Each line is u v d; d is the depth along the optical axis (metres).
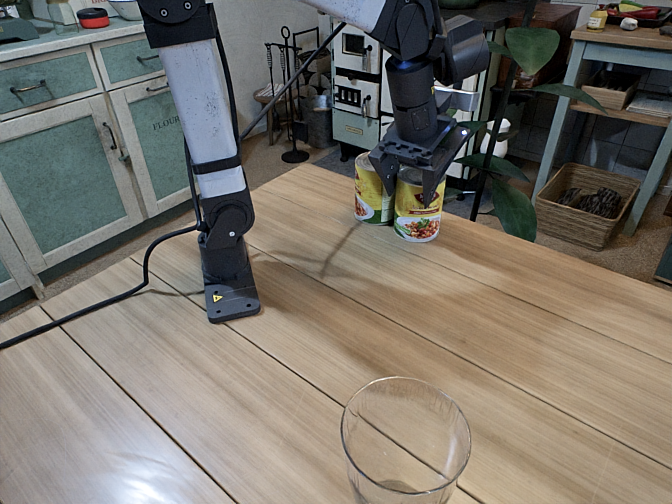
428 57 0.536
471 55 0.548
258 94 2.737
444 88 0.656
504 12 1.862
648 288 0.624
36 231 1.707
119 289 0.657
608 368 0.520
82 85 1.633
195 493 0.422
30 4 1.805
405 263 0.685
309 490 0.421
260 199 0.851
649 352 0.536
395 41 0.509
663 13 1.737
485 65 0.563
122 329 0.593
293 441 0.461
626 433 0.456
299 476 0.432
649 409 0.477
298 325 0.589
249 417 0.484
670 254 1.655
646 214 2.117
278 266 0.688
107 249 2.009
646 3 1.948
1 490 0.430
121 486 0.430
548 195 2.108
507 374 0.518
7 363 0.554
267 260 0.701
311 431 0.469
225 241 0.597
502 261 0.681
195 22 0.449
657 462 0.434
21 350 0.570
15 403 0.507
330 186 0.882
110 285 0.665
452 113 0.884
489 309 0.601
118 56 1.691
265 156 2.750
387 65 0.562
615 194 2.034
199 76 0.488
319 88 2.979
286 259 0.702
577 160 2.435
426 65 0.541
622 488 0.414
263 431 0.470
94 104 1.691
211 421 0.482
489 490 0.416
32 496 0.425
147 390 0.516
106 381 0.528
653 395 0.490
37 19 1.830
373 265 0.683
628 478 0.421
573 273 0.654
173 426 0.478
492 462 0.437
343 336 0.572
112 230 1.938
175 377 0.529
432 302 0.615
